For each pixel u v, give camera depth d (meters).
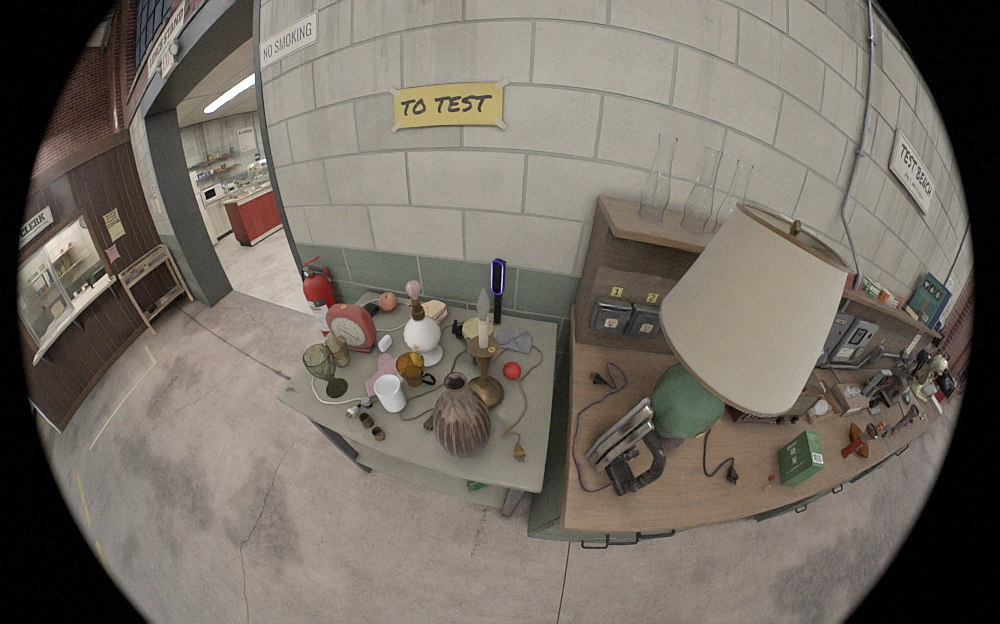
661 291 0.647
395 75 0.634
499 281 0.898
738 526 0.749
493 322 1.026
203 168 3.247
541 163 0.731
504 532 0.962
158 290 1.804
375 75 0.637
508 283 1.009
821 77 0.249
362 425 0.649
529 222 0.851
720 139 0.537
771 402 0.226
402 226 0.958
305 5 0.458
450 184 0.828
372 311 1.024
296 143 0.816
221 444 1.017
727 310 0.272
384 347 0.872
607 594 0.657
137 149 0.948
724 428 0.524
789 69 0.305
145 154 0.972
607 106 0.590
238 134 3.849
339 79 0.649
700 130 0.545
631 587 0.662
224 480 0.842
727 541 0.704
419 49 0.576
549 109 0.633
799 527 0.540
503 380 0.815
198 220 1.781
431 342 0.785
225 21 0.454
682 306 0.357
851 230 0.451
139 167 1.099
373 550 0.816
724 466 0.436
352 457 1.006
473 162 0.770
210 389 1.316
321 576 0.634
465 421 0.477
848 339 0.474
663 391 0.470
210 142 3.194
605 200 0.692
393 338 0.941
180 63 0.508
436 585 0.722
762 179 0.547
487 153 0.746
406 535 0.911
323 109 0.722
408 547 0.861
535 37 0.514
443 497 1.098
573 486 0.463
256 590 0.425
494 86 0.616
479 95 0.638
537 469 0.581
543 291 0.996
